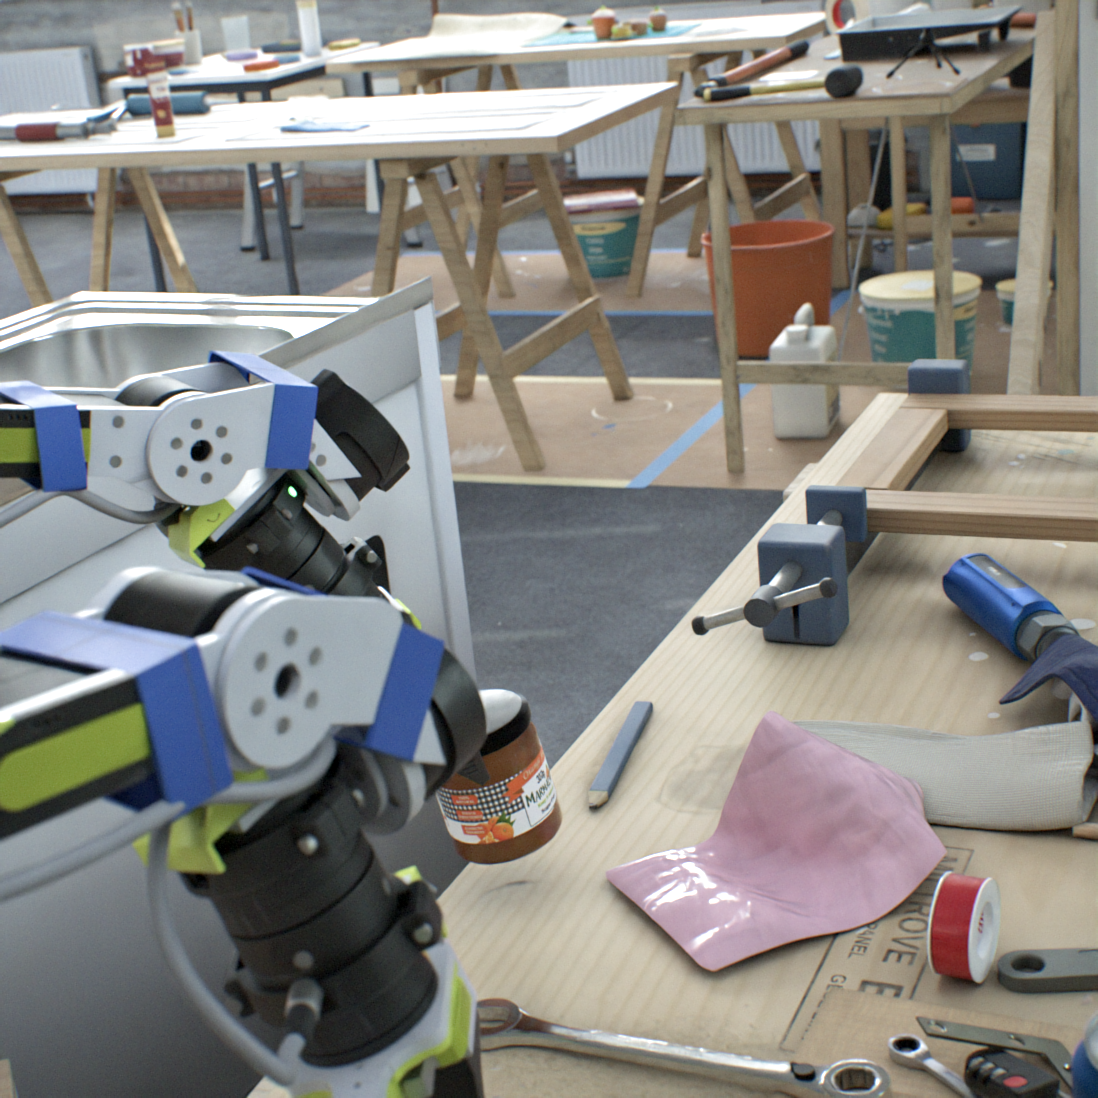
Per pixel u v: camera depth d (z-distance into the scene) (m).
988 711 1.281
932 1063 0.913
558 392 4.991
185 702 0.574
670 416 4.683
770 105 3.828
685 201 6.160
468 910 1.103
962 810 1.142
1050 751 1.151
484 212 4.842
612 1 7.346
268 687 0.602
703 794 1.209
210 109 4.993
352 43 6.611
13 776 0.526
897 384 4.017
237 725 0.593
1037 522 1.457
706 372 5.039
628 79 7.308
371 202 7.887
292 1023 0.625
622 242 6.163
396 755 0.656
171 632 0.604
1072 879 1.073
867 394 4.696
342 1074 0.661
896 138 5.400
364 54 6.214
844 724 1.234
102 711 0.550
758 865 1.112
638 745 1.282
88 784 0.549
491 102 4.626
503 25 6.425
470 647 2.266
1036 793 1.127
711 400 4.781
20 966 1.626
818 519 1.494
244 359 1.019
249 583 0.684
